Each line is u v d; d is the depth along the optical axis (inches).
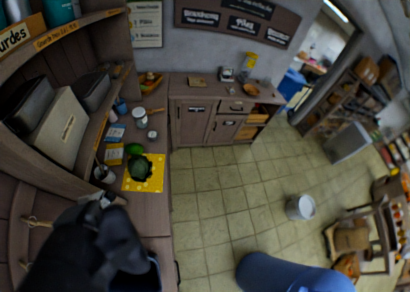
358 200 60.26
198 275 35.40
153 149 25.95
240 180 61.00
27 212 5.88
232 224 48.68
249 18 30.57
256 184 60.79
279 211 53.72
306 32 34.19
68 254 2.03
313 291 12.16
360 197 61.94
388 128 94.64
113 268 2.64
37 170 5.00
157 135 26.60
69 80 14.23
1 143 2.30
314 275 14.84
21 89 5.05
